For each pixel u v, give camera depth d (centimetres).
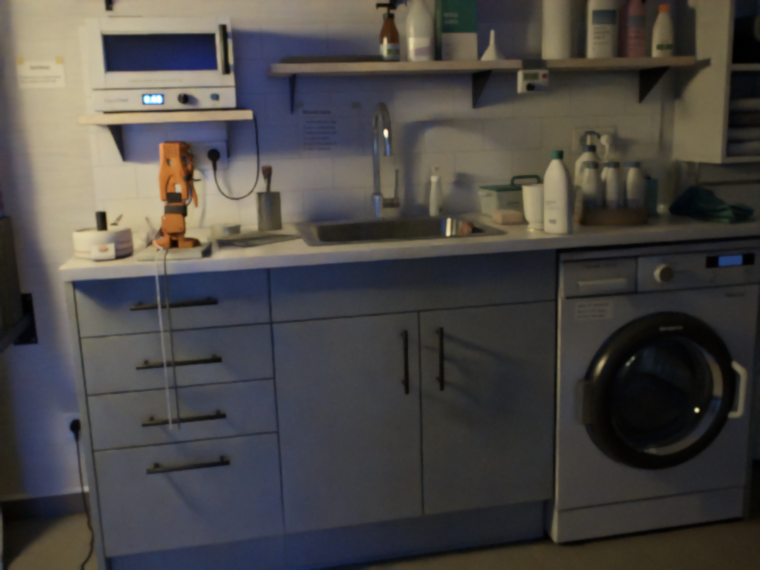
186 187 192.1
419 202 250.9
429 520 216.8
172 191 207.7
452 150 249.7
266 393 193.5
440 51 233.9
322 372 195.3
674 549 216.2
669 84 260.8
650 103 260.0
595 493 217.3
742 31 241.4
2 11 217.2
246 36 230.6
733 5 231.1
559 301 203.9
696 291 211.1
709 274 210.4
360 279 192.6
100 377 184.6
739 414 211.5
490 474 210.4
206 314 186.7
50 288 234.2
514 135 252.8
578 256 201.9
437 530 217.9
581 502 216.9
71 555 223.3
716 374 213.9
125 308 182.6
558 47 236.2
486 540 221.7
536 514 223.3
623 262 204.6
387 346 197.4
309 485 200.6
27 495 244.4
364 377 197.8
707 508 226.0
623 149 261.3
